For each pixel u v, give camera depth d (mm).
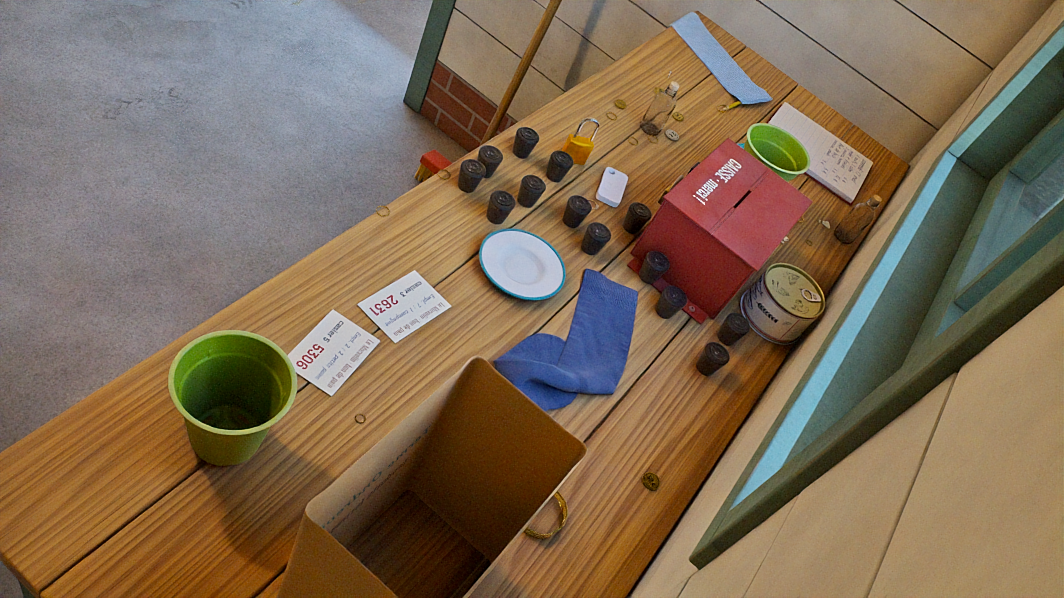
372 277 1089
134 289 1979
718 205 1222
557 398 1068
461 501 884
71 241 1998
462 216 1211
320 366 981
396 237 1144
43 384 1769
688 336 1220
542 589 912
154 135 2280
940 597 311
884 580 368
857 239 1517
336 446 930
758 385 1209
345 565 612
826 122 1734
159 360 919
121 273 1993
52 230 1998
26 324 1835
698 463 1088
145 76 2400
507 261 1180
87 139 2195
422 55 2566
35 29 2364
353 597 635
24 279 1897
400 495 921
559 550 947
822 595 422
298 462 904
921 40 1764
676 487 1053
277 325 997
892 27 1783
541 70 2355
